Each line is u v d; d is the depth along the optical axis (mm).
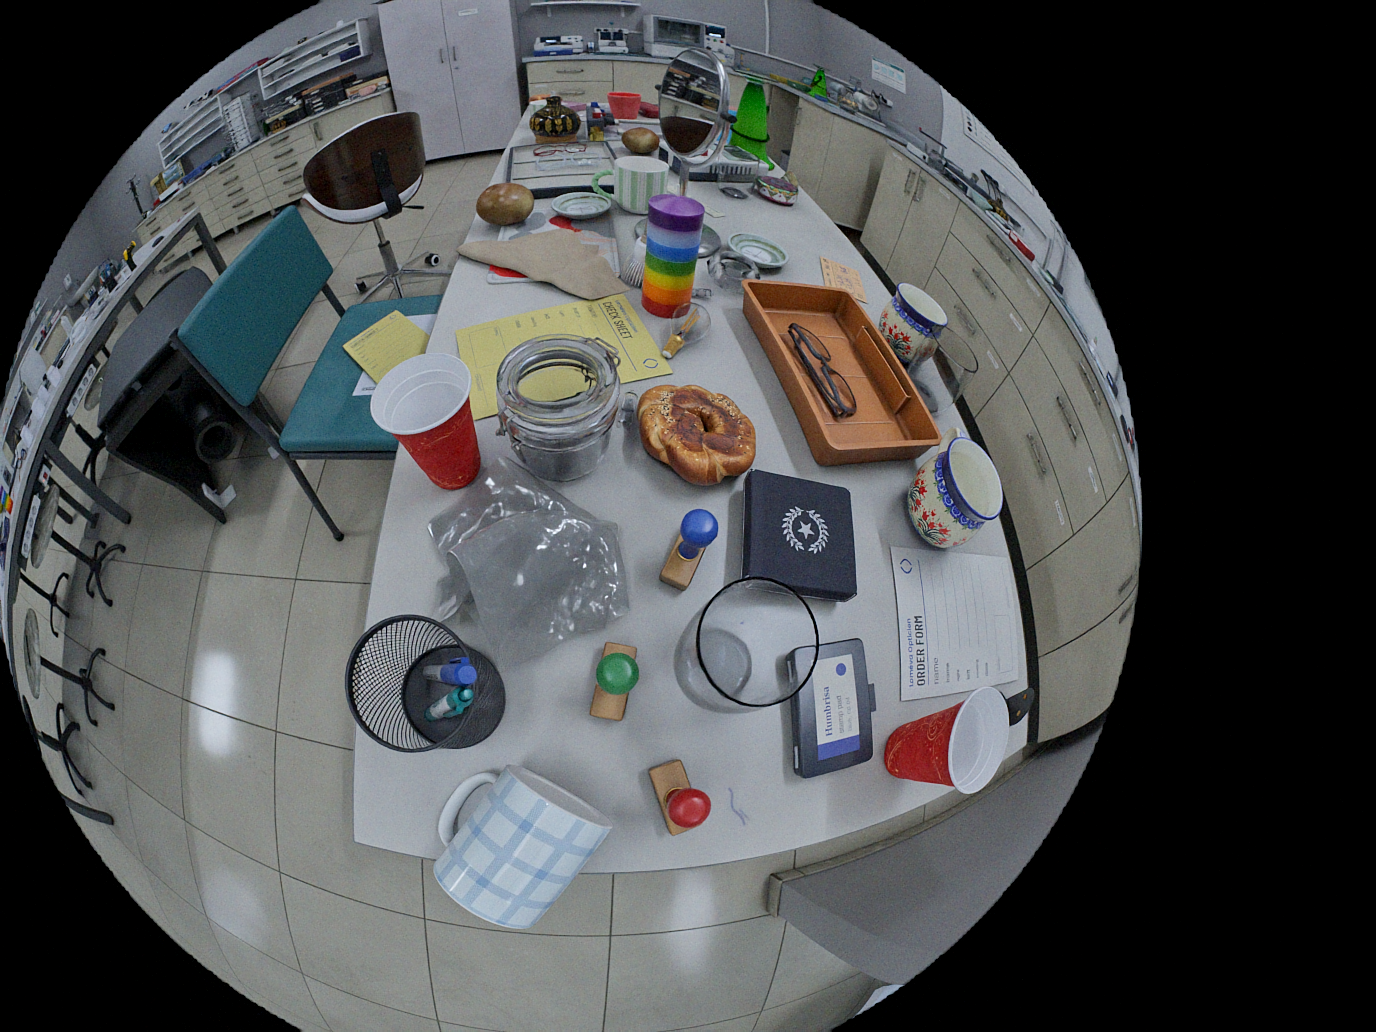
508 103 2147
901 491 386
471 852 215
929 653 310
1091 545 568
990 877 224
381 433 771
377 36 1493
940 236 1119
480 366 472
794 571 326
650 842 271
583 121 966
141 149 1132
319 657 1078
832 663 303
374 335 881
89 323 938
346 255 1996
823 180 1636
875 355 437
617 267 547
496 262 549
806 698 294
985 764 179
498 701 323
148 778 848
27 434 585
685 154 429
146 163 1474
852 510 380
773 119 1874
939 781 196
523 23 1631
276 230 645
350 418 792
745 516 362
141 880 551
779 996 539
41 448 683
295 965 596
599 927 751
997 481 282
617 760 302
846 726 279
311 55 1432
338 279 1878
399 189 1120
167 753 909
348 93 1815
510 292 535
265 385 1566
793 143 1733
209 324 545
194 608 1146
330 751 965
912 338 415
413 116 919
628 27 1651
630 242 584
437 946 717
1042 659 772
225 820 835
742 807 277
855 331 475
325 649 1088
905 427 416
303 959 621
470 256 568
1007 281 802
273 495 1316
